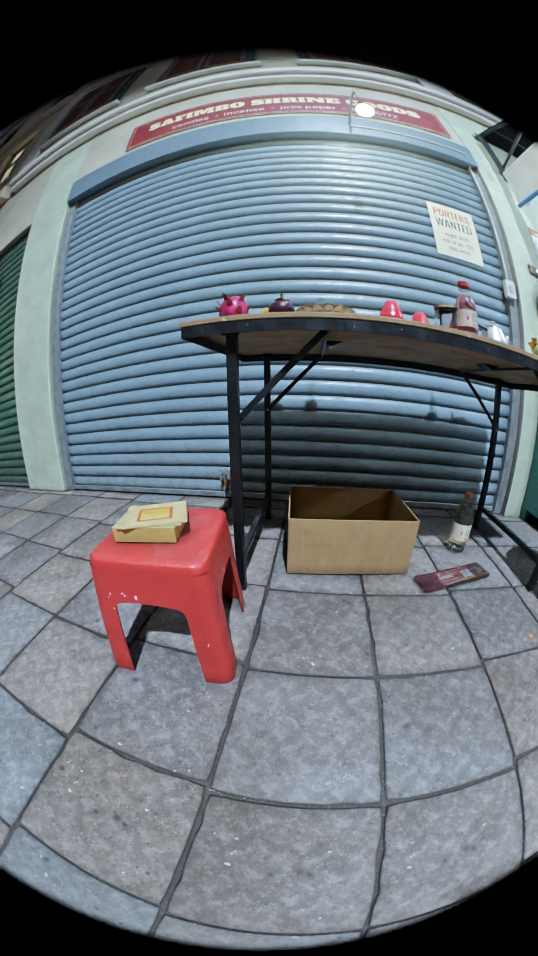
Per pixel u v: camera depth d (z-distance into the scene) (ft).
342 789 0.912
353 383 4.043
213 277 3.712
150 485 5.369
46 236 3.243
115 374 4.637
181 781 0.975
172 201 3.072
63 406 5.105
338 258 3.255
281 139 2.081
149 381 4.587
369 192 2.509
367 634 2.074
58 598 2.380
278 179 2.680
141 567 1.446
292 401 4.312
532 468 3.471
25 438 5.375
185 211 3.178
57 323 4.285
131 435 5.044
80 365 4.712
